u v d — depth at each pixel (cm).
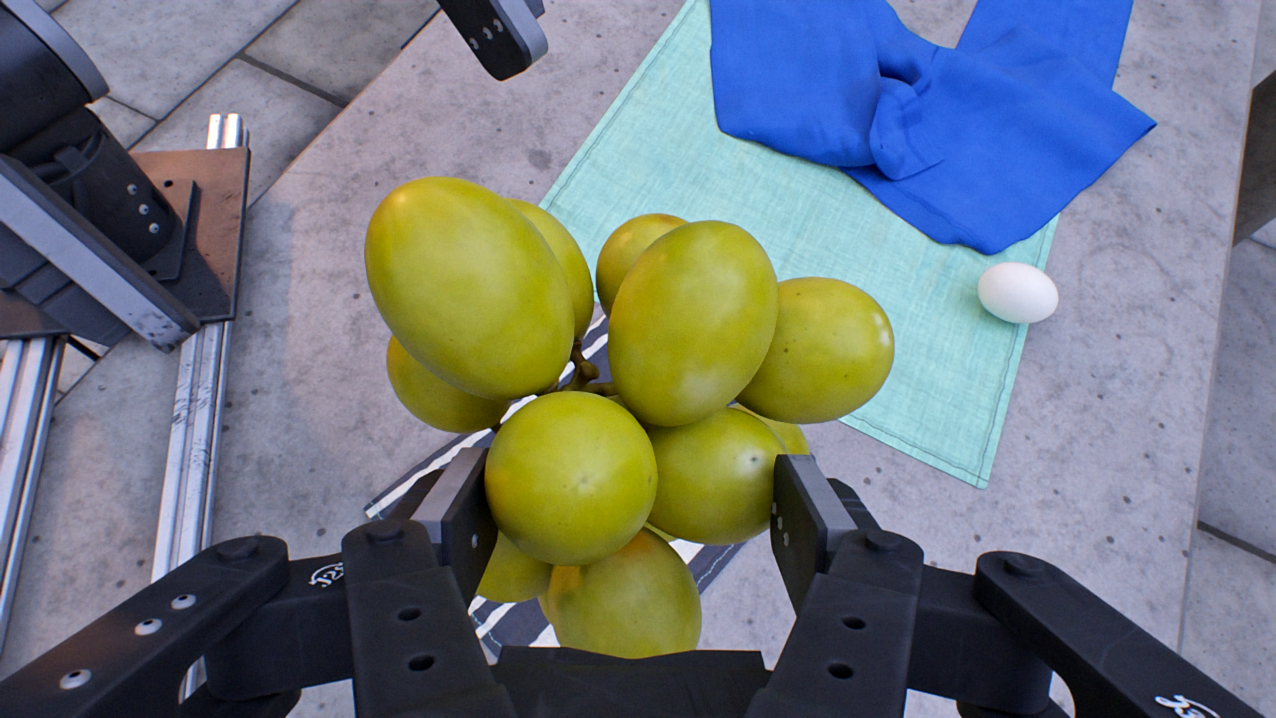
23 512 39.7
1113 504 47.1
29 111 34.4
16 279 11.2
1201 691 7.7
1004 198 57.4
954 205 55.3
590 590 14.7
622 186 54.4
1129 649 8.3
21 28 33.3
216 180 48.0
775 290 13.6
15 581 38.6
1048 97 60.8
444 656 7.1
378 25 168.8
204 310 43.9
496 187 53.3
